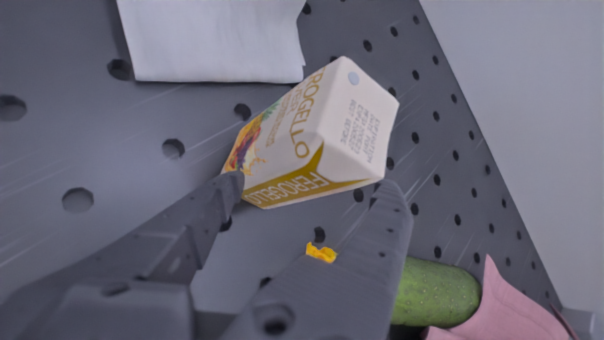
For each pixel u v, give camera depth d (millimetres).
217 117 196
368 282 53
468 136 374
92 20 165
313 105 117
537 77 328
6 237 132
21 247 134
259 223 199
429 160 319
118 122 164
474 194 364
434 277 220
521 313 266
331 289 50
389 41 316
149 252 74
